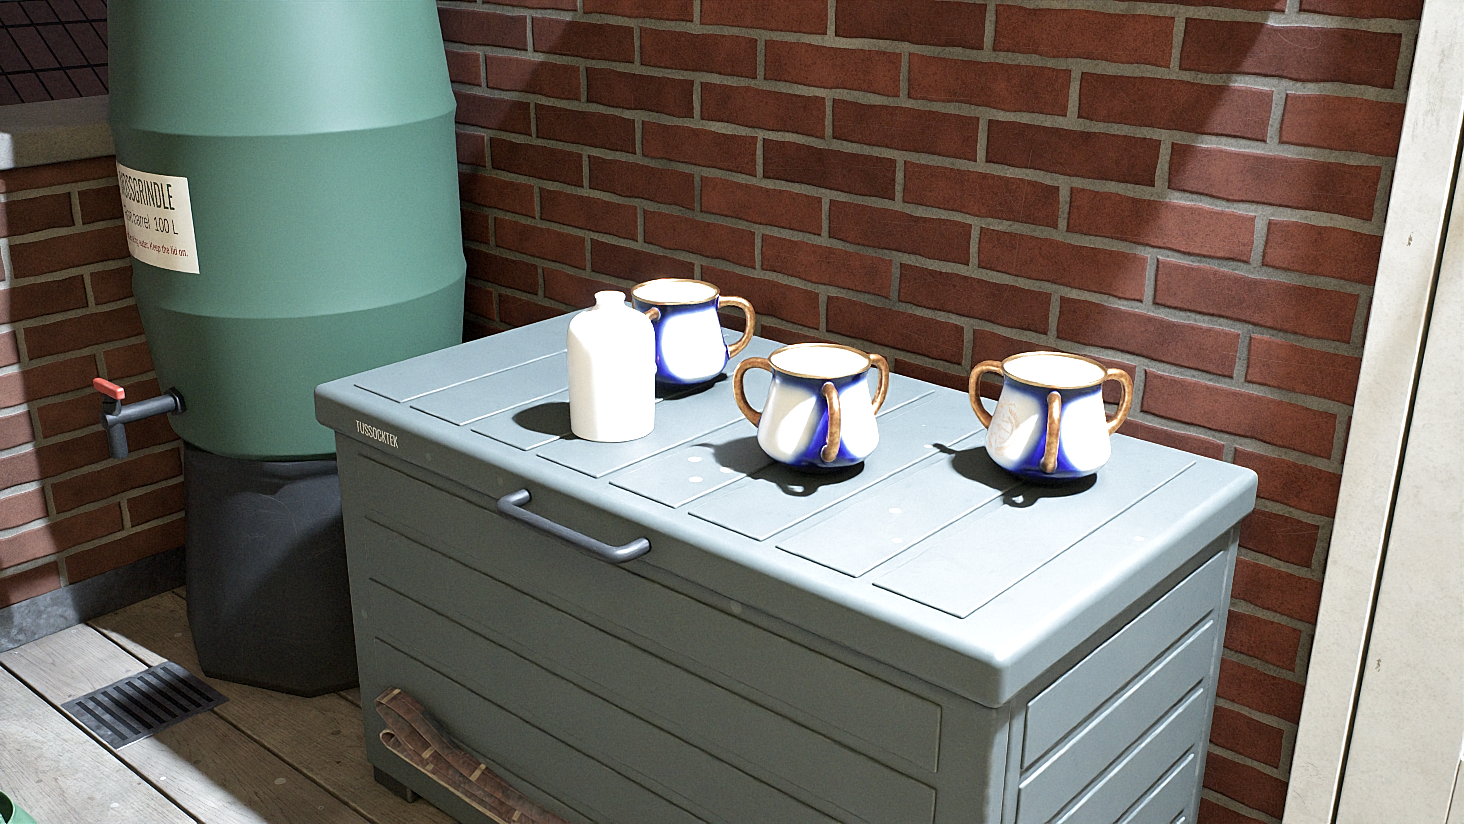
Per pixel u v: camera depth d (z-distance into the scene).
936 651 1.138
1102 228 1.556
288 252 1.841
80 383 2.176
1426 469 1.375
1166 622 1.374
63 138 2.043
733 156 1.883
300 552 2.006
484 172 2.234
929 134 1.672
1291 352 1.453
